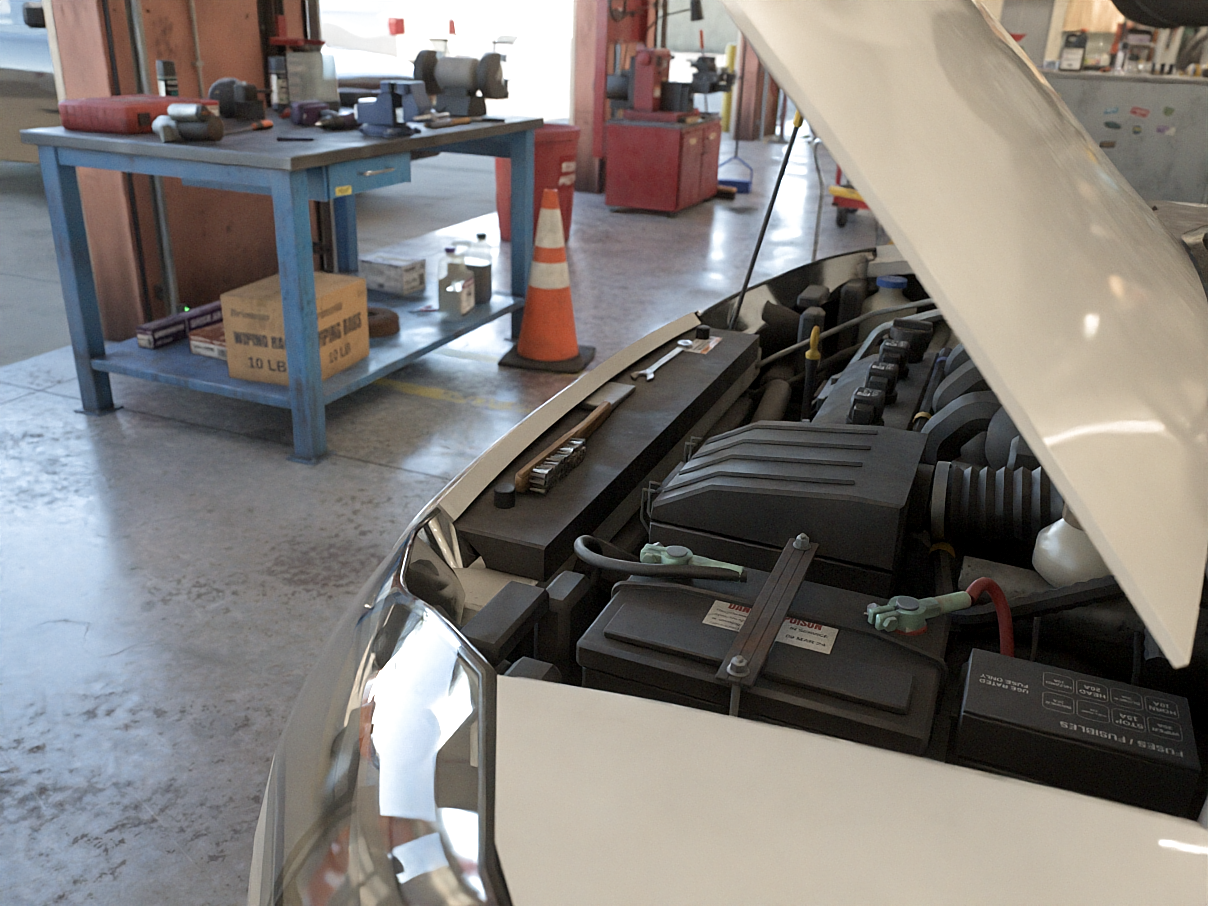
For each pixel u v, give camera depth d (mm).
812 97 457
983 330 460
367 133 3430
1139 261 787
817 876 483
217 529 2828
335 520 2901
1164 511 512
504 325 4783
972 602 831
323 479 3151
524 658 769
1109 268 690
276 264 4954
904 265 1935
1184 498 543
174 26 4128
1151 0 4260
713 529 1015
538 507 1115
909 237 452
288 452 3334
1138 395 578
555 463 1163
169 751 1982
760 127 12605
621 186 7583
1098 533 447
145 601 2475
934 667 758
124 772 1924
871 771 524
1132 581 446
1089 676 736
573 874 511
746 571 851
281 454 3317
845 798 514
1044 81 1089
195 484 3088
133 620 2398
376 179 3297
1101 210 791
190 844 1764
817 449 1067
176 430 3474
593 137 7607
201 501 2984
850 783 520
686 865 499
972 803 498
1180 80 6636
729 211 7893
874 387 1353
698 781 540
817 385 1869
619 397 1418
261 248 4836
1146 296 729
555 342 4202
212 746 1999
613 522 1248
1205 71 6608
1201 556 518
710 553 1026
